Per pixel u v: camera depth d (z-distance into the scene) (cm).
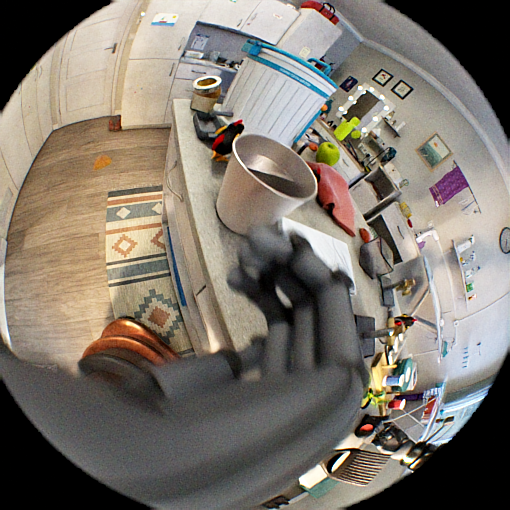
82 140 107.3
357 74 131.7
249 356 6.7
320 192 43.7
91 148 110.4
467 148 50.8
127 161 124.5
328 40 78.9
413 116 99.7
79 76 53.5
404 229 130.5
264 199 19.7
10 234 42.7
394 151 133.7
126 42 52.2
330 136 174.3
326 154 52.7
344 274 6.2
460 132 50.4
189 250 41.4
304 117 35.9
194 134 36.5
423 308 133.5
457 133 55.3
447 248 105.9
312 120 46.8
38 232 64.4
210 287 25.2
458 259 83.2
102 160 112.5
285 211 22.1
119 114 139.4
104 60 58.5
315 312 6.5
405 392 125.2
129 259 97.4
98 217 96.4
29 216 60.4
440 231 112.8
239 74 29.6
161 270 104.7
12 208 44.6
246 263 7.4
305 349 5.3
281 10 47.4
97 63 55.8
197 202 28.6
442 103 52.2
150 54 67.9
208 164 33.7
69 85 53.5
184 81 113.0
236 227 26.9
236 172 19.3
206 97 38.4
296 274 6.9
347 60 128.7
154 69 86.0
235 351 6.6
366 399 20.2
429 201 119.8
